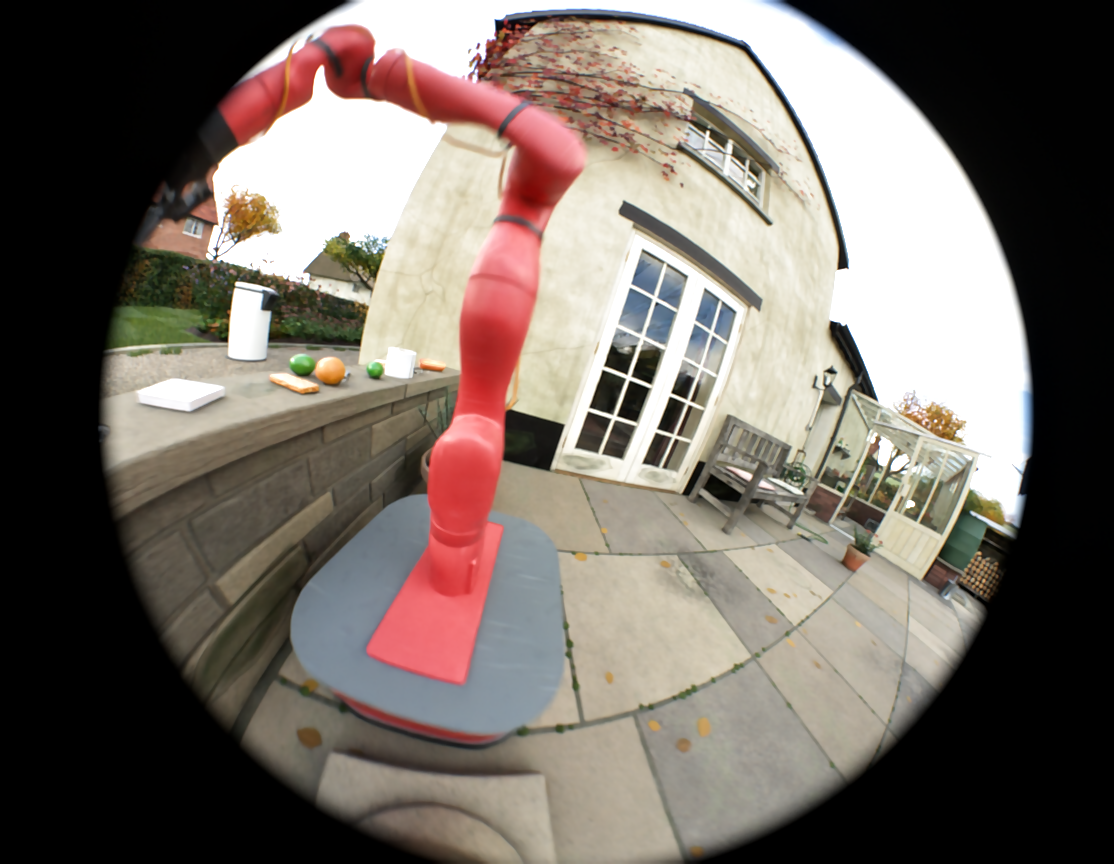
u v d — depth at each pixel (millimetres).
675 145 1047
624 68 747
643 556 927
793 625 536
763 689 301
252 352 928
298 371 321
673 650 470
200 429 86
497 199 1035
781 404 1879
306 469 292
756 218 1305
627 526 1155
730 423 1602
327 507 351
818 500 2410
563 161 166
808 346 1778
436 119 121
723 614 623
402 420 680
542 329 1309
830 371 1769
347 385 405
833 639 409
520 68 646
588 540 952
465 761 139
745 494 1284
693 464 1844
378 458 570
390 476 658
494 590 335
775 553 1145
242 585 117
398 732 140
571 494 1334
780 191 1248
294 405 234
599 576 749
